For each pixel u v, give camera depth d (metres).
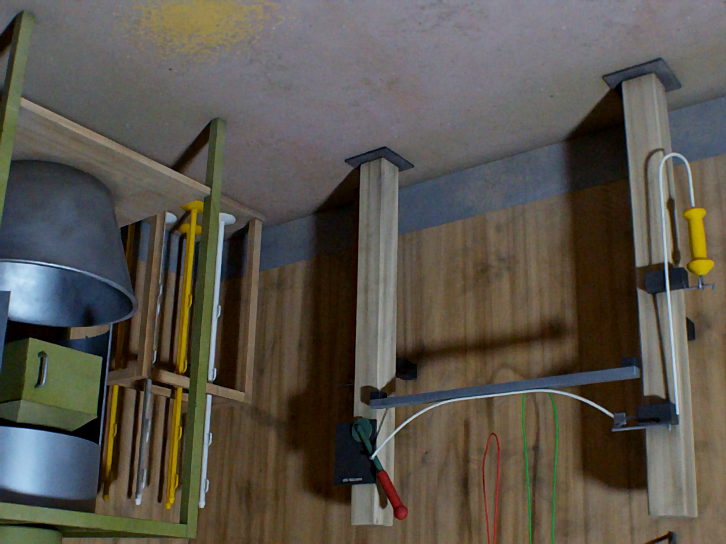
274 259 2.940
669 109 2.141
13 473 1.856
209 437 2.954
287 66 2.052
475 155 2.435
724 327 1.953
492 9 1.808
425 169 2.532
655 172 1.916
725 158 2.031
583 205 2.251
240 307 2.996
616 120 2.210
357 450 2.272
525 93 2.115
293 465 2.691
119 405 2.766
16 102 1.818
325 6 1.827
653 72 1.977
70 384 1.996
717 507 1.878
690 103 2.106
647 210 1.910
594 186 2.242
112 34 1.947
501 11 1.812
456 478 2.319
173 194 2.241
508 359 2.297
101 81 2.139
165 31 1.929
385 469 2.259
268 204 2.812
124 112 2.283
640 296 1.879
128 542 2.720
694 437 1.945
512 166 2.416
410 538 2.368
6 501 1.839
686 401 1.806
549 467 2.157
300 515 2.630
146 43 1.978
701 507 1.901
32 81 2.144
